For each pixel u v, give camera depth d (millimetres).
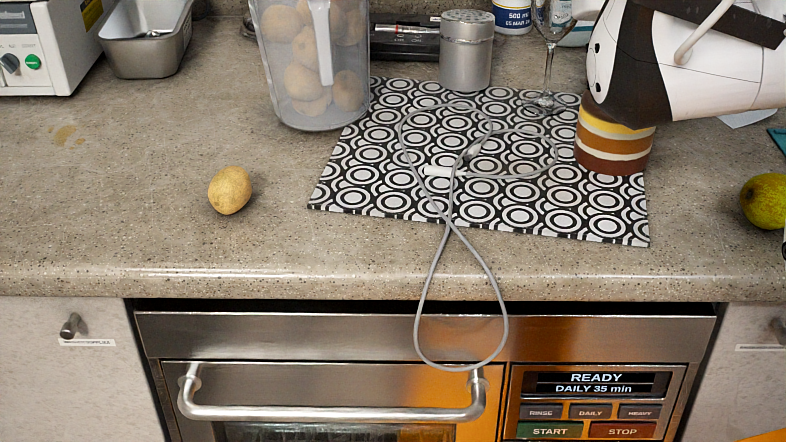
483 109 986
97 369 860
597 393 863
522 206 819
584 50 1135
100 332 824
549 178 861
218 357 829
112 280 752
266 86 1050
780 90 564
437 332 801
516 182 855
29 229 800
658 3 521
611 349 812
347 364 835
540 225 792
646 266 748
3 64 973
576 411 870
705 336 798
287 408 818
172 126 966
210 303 801
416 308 793
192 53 1135
